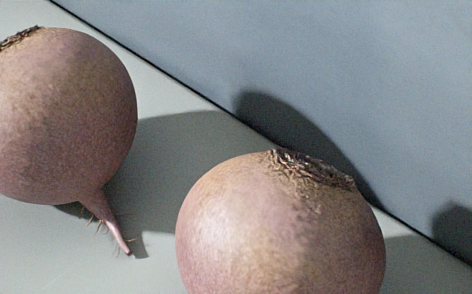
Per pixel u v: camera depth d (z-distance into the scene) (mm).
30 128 567
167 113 658
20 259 602
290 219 503
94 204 608
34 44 581
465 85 517
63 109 569
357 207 522
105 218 606
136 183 627
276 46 597
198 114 655
